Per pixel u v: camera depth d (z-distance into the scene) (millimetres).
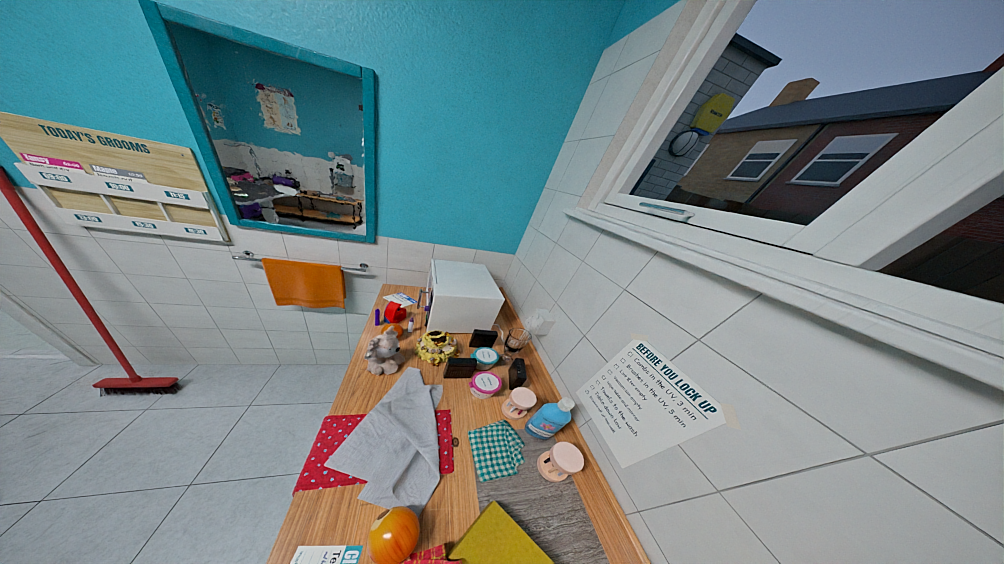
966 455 205
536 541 458
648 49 594
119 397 1203
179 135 749
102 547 803
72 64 627
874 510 240
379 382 699
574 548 460
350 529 422
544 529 476
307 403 1369
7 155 721
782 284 304
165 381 1225
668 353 450
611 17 718
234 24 623
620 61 684
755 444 326
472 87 778
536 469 574
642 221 591
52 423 1060
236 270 1077
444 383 743
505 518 448
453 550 398
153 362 1376
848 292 288
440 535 439
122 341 1244
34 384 1177
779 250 358
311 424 1275
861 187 305
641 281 525
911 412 230
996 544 191
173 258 1000
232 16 614
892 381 241
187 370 1395
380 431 574
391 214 1014
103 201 824
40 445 991
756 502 318
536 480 552
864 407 253
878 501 239
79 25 589
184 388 1304
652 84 601
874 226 285
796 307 307
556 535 472
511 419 680
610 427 548
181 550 831
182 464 1029
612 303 593
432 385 723
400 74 732
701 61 521
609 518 499
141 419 1140
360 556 397
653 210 580
